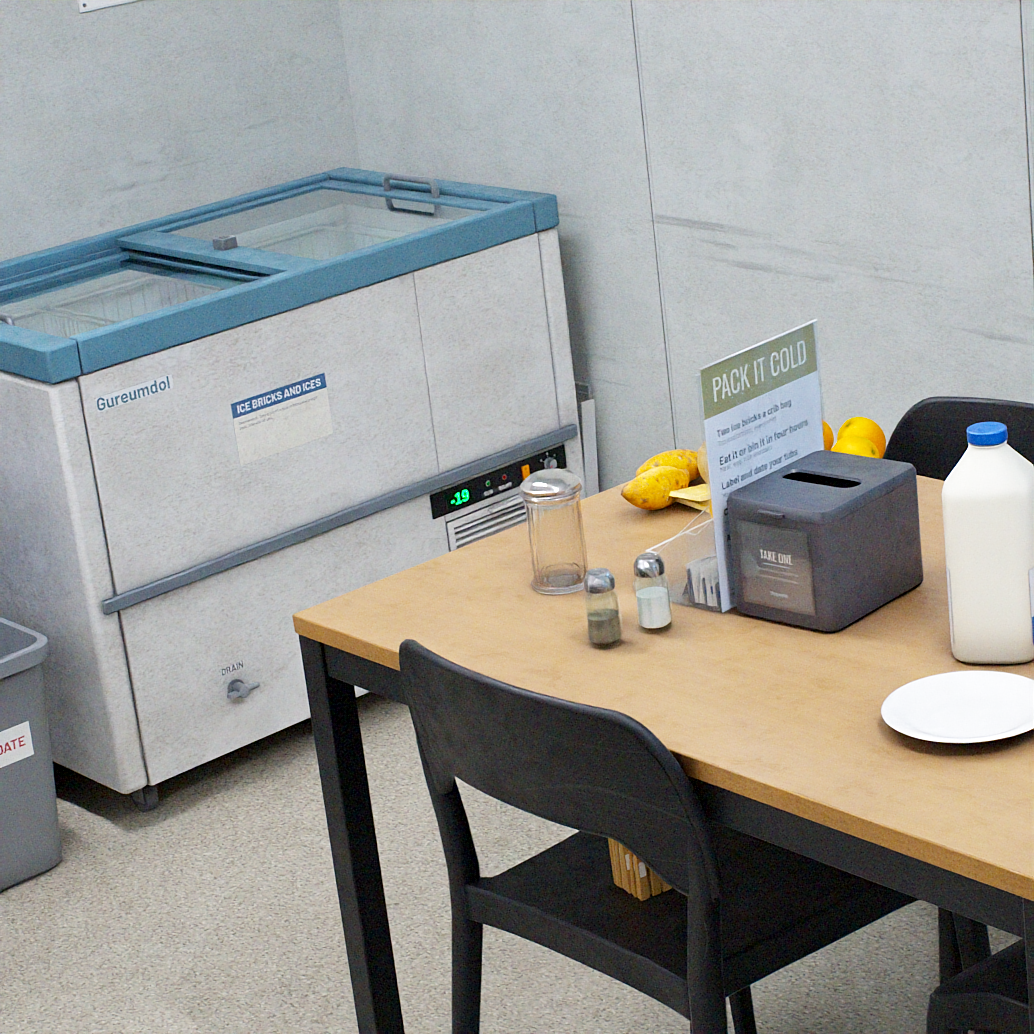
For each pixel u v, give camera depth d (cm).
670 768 271.9
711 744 275.7
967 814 253.6
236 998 387.9
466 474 477.8
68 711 448.4
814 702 282.9
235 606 450.2
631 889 306.8
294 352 448.9
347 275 453.0
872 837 255.4
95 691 438.5
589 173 485.2
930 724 272.7
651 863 279.5
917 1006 363.5
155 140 505.2
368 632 317.8
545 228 481.1
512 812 436.9
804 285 451.4
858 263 440.2
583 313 498.6
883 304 438.6
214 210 506.9
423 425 470.6
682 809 273.7
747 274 461.3
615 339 493.8
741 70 447.5
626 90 470.8
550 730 278.7
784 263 453.5
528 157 497.2
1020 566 281.8
